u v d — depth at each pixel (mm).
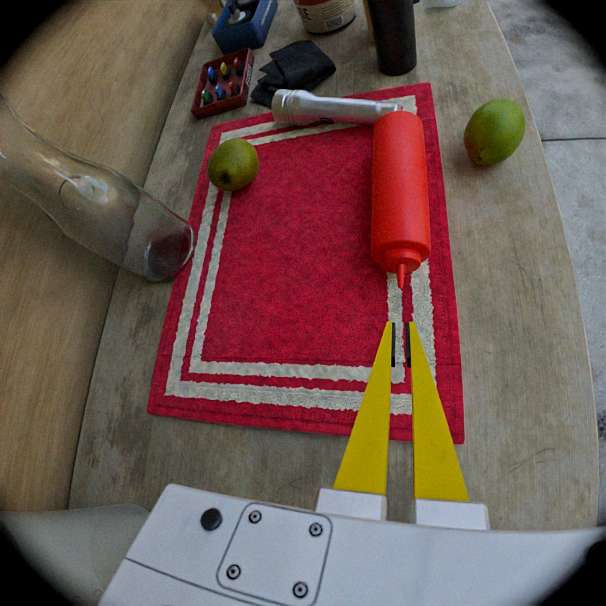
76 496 369
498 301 301
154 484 344
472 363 291
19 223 338
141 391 389
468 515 91
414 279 329
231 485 319
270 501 303
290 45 501
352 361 319
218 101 502
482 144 312
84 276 422
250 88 524
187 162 506
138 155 514
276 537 79
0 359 315
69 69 384
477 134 312
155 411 369
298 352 339
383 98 423
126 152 490
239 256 406
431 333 307
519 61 1452
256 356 352
